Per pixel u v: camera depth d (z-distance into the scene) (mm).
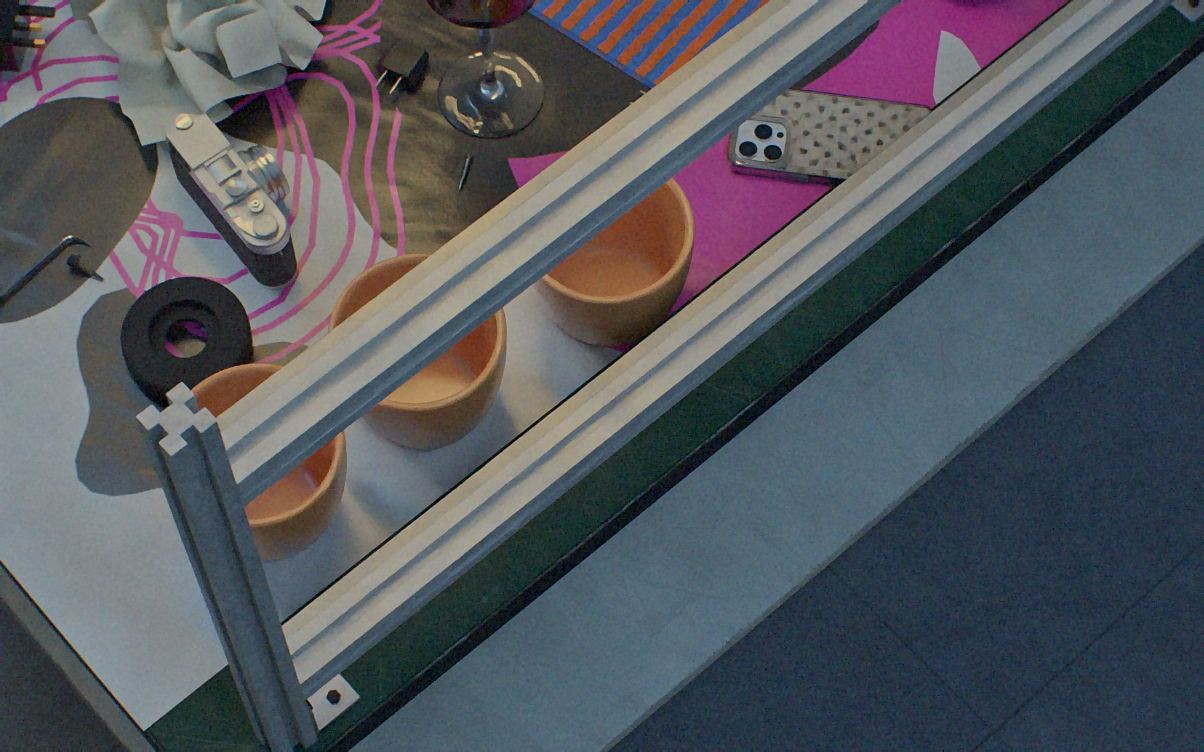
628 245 1895
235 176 1862
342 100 1969
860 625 2634
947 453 2476
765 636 2630
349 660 1679
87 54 1990
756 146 1933
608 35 1991
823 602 2645
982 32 1992
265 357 1871
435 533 1695
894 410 2496
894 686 2604
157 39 1983
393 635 1776
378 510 1817
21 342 1878
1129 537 2674
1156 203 2597
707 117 1481
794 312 1885
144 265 1906
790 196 1928
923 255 1906
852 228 1795
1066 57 1857
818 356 1877
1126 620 2633
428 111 1963
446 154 1946
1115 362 2765
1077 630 2629
